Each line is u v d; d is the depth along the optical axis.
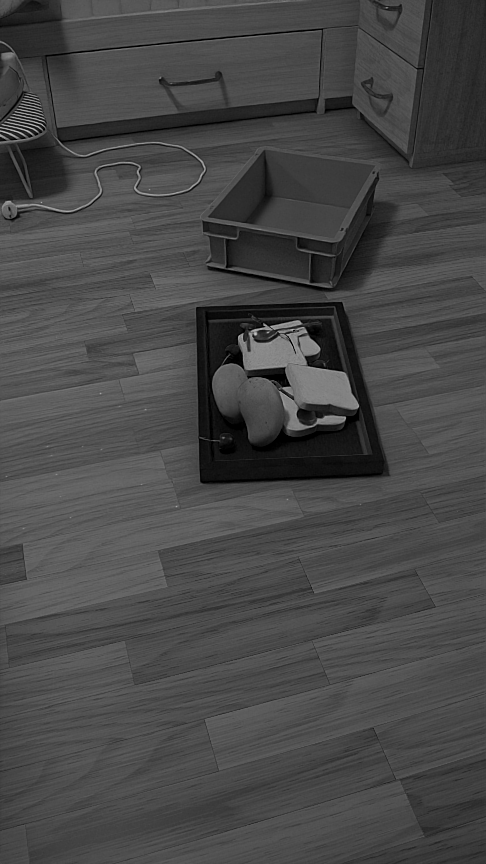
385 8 1.949
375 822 0.872
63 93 2.150
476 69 1.976
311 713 0.970
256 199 1.928
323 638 1.049
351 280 1.698
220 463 1.249
